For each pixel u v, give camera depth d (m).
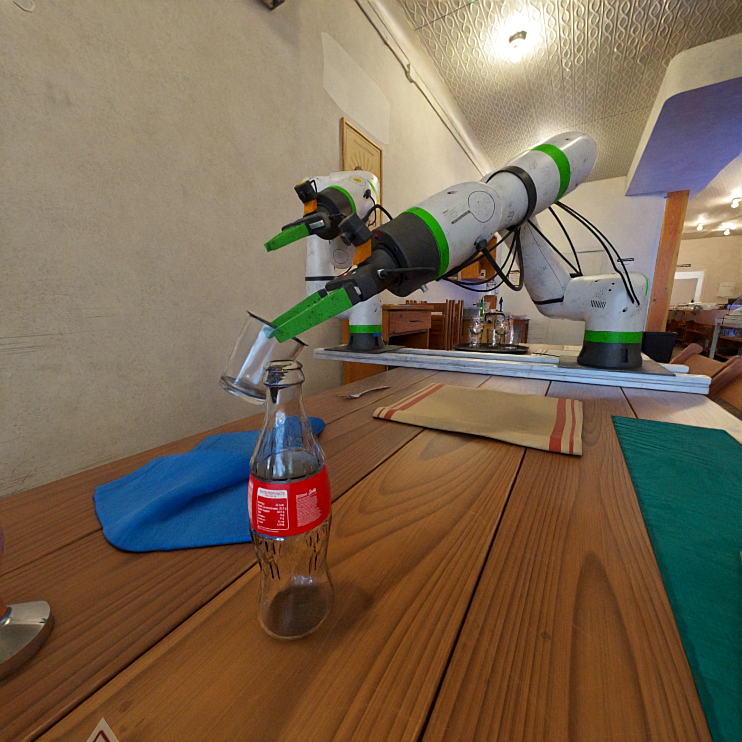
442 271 0.457
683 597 0.234
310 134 2.038
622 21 2.672
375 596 0.237
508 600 0.233
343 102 2.266
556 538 0.296
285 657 0.196
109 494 0.360
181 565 0.266
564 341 6.767
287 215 1.948
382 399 0.752
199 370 1.584
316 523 0.195
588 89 3.503
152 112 1.309
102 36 1.156
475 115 3.964
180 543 0.284
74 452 1.209
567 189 0.691
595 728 0.162
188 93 1.415
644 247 5.836
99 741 0.129
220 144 1.558
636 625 0.214
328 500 0.205
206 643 0.204
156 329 1.403
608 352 0.892
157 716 0.168
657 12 2.593
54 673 0.188
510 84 3.418
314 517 0.193
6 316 1.030
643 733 0.160
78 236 1.156
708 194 6.783
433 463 0.440
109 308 1.254
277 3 1.678
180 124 1.400
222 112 1.550
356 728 0.162
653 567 0.262
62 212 1.115
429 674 0.186
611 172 5.655
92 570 0.262
